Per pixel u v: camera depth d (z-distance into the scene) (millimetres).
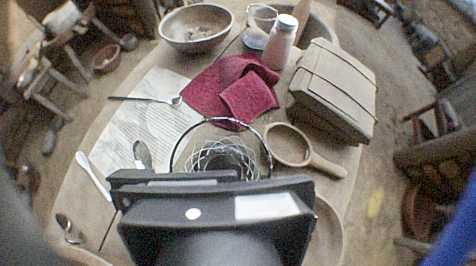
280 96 276
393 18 2064
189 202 61
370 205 757
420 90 1199
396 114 1001
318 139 252
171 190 64
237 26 341
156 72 286
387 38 1512
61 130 845
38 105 657
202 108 257
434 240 528
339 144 251
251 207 56
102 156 228
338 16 1477
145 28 1009
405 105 1061
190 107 262
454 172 404
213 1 1374
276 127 227
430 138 741
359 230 708
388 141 913
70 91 966
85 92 903
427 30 1178
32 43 551
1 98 356
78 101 932
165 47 311
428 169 596
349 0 1530
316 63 220
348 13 1576
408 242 529
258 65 228
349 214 745
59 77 639
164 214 52
